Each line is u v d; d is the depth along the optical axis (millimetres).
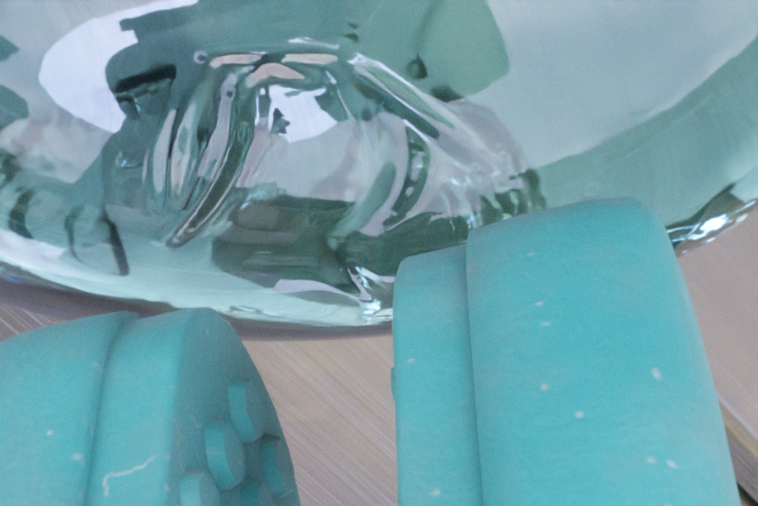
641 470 58
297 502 82
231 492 72
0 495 66
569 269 65
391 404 165
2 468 67
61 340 71
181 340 70
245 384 75
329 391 163
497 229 69
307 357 161
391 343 162
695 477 58
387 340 162
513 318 64
